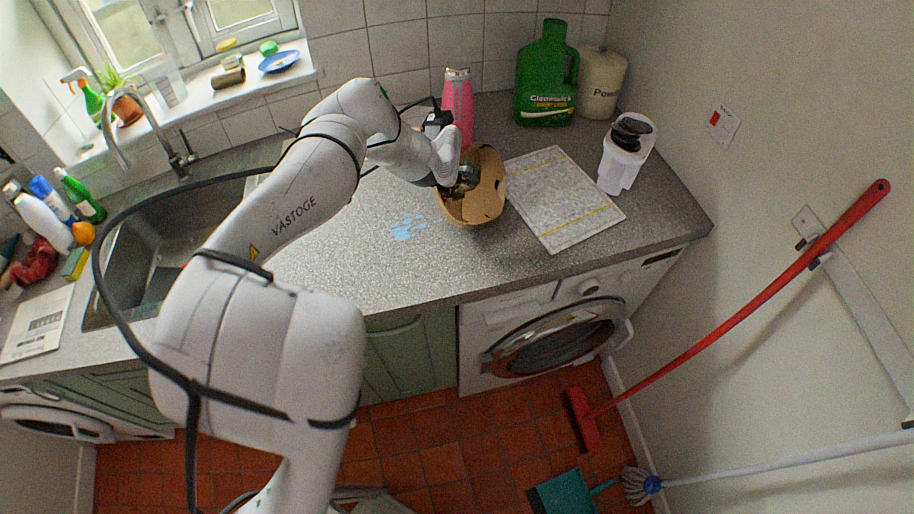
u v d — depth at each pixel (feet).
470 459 4.114
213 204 2.986
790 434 1.687
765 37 1.431
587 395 4.535
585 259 2.221
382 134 1.440
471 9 2.622
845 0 0.898
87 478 3.250
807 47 1.193
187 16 2.463
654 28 2.360
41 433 2.580
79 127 2.481
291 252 2.287
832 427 1.352
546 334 2.885
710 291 2.548
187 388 0.386
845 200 1.229
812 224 1.451
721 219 2.295
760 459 1.955
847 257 1.265
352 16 2.429
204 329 0.422
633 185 2.605
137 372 2.222
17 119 1.742
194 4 2.509
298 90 2.818
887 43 0.797
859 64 0.953
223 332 0.432
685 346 2.962
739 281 2.199
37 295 2.046
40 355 1.716
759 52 1.518
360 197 2.551
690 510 2.829
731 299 2.307
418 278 2.165
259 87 2.622
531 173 2.645
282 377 0.445
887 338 1.019
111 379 2.222
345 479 3.937
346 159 0.944
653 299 3.414
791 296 1.711
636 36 2.613
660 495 3.375
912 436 0.764
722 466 2.405
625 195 2.541
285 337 0.470
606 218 2.395
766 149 1.719
